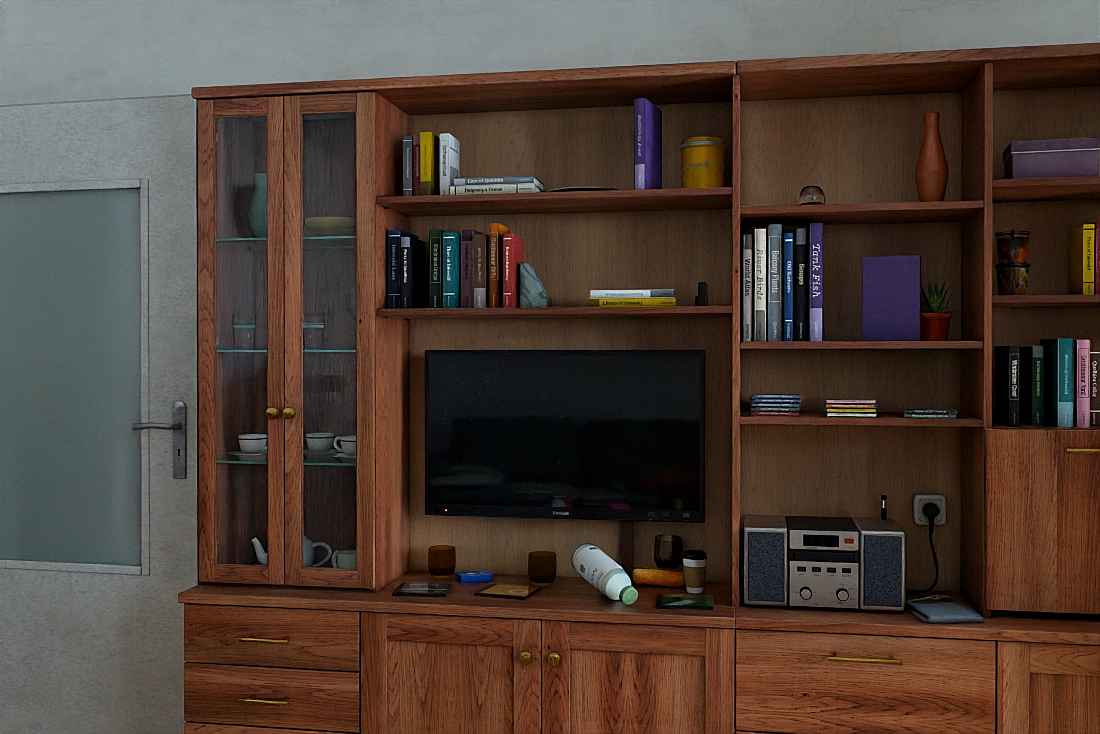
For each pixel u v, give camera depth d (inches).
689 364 114.40
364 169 112.50
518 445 117.88
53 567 126.93
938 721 99.32
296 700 110.93
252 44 128.84
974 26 113.80
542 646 106.14
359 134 112.57
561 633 105.77
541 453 117.42
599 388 116.19
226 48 129.46
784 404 108.13
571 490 116.84
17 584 128.20
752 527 105.91
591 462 116.41
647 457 115.29
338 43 126.84
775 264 107.61
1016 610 101.00
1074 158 102.15
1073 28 112.01
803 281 107.15
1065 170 102.36
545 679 106.10
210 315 115.82
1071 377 103.15
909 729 99.80
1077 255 106.08
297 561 114.18
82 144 125.86
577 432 116.67
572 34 121.71
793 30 117.23
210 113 115.65
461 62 124.11
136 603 124.74
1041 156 102.92
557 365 117.02
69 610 126.68
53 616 127.16
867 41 115.81
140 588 124.62
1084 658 96.98
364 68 126.27
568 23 121.78
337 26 126.85
